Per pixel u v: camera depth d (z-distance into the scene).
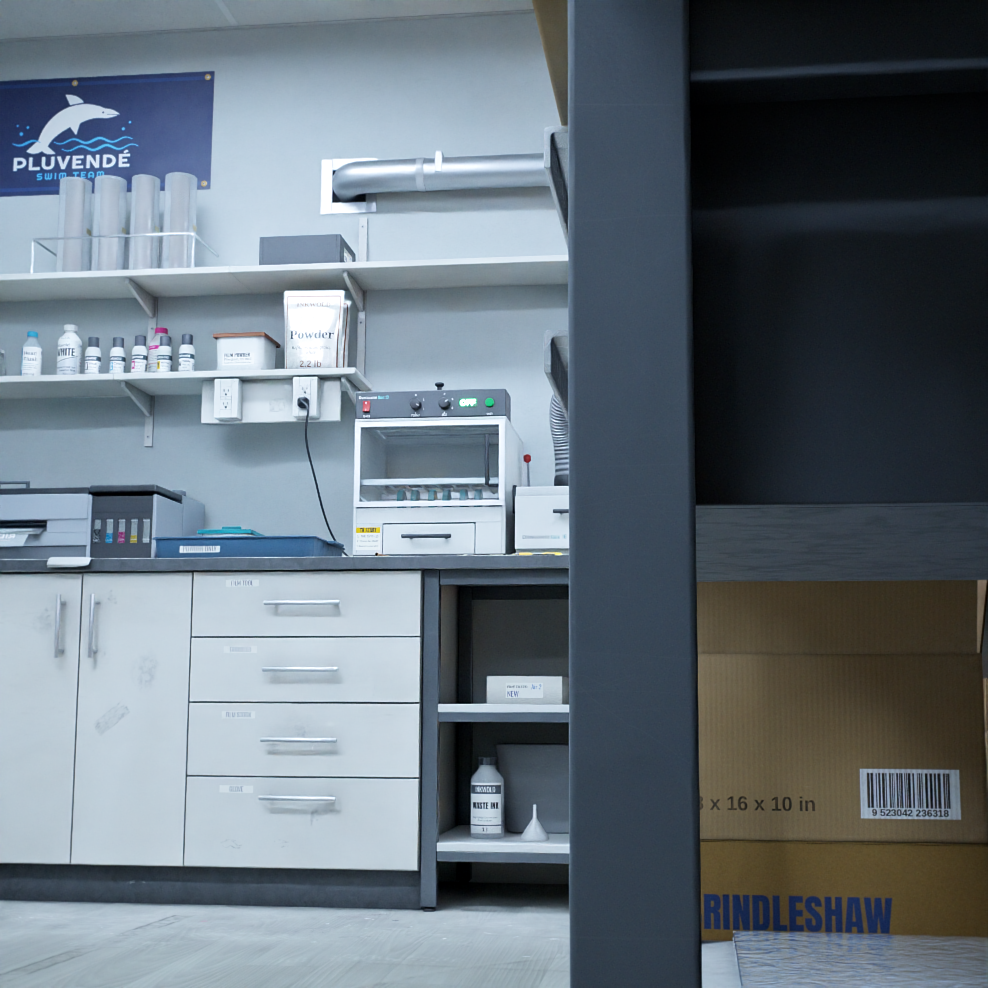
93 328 4.780
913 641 2.147
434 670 3.834
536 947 3.220
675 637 0.517
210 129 4.816
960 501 0.691
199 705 3.893
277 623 3.896
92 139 4.866
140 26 4.840
